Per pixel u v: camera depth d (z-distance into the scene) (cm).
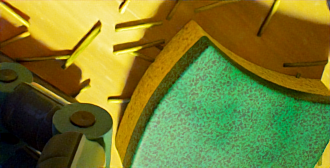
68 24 37.5
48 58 37.6
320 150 40.1
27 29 37.1
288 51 40.8
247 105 38.1
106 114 19.6
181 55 37.4
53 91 37.1
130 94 39.5
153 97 37.4
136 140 37.6
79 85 38.7
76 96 38.9
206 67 36.8
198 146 38.2
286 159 39.8
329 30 41.0
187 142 38.0
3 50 37.2
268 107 38.4
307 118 39.2
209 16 39.1
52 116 19.5
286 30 40.4
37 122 19.5
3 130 20.6
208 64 36.8
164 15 38.5
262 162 39.5
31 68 37.8
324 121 39.5
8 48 37.2
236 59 38.9
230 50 40.0
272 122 38.8
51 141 18.8
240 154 39.0
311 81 41.3
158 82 37.7
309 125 39.4
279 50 40.7
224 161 38.9
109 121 19.4
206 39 36.9
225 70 37.1
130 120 38.8
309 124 39.4
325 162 44.0
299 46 40.9
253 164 39.4
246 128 38.5
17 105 19.9
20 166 20.3
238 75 37.4
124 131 39.2
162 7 38.3
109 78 39.0
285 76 40.9
